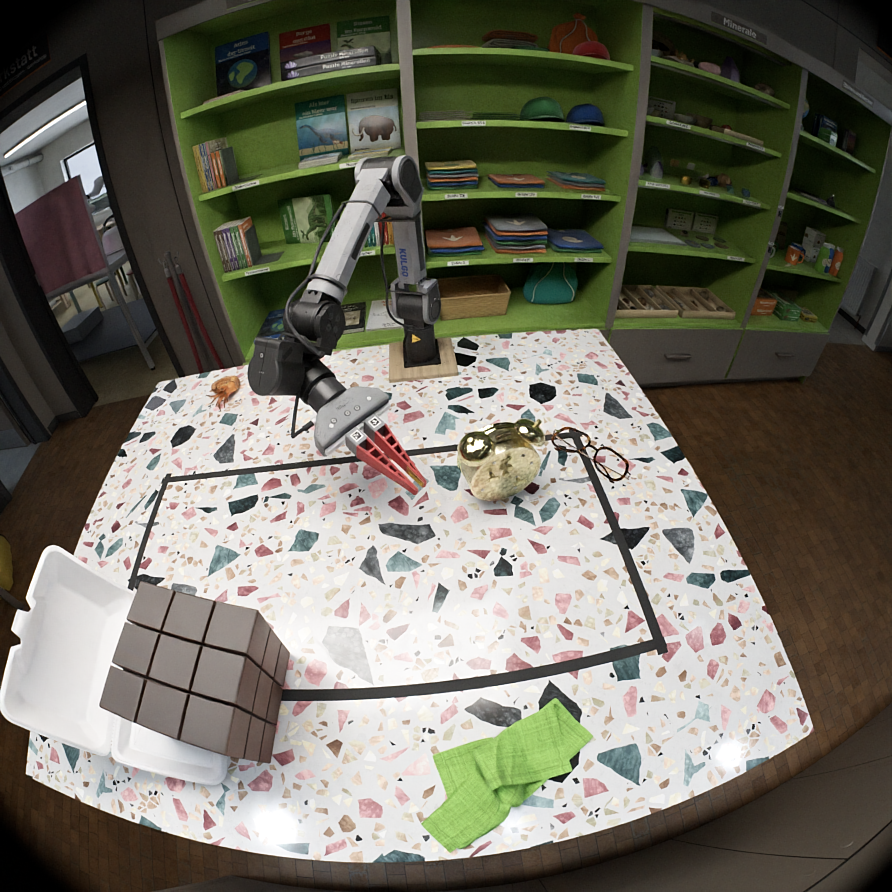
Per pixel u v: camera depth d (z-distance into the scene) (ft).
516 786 1.104
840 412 6.718
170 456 2.339
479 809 1.089
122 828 2.155
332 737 1.286
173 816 0.933
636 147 4.012
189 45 2.697
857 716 2.816
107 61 2.661
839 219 5.192
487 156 5.171
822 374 7.702
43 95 2.606
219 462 2.295
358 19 3.388
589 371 2.840
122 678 0.887
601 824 1.024
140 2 2.176
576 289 6.216
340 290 1.756
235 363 7.124
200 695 0.963
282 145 4.579
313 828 1.018
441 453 2.313
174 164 4.335
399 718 1.353
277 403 2.672
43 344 5.632
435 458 2.288
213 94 3.659
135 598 1.086
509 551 1.871
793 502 5.214
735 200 4.639
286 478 2.201
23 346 5.486
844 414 6.673
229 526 1.969
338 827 1.032
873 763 1.558
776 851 1.223
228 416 2.598
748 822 1.984
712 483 5.572
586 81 4.351
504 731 1.283
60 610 1.115
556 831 1.024
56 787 0.821
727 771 1.080
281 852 0.926
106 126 3.443
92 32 2.166
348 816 1.068
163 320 6.156
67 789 0.840
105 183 4.082
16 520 5.019
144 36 2.638
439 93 4.405
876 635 3.474
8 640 3.378
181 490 2.138
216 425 2.537
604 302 5.815
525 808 1.098
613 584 1.727
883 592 3.881
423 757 1.246
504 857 2.556
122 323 8.832
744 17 3.145
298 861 2.413
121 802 0.902
